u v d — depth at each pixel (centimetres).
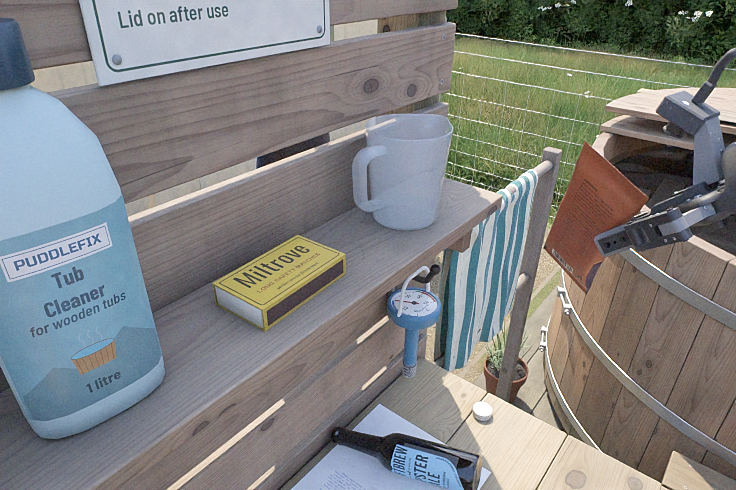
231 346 42.1
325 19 50.3
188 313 45.8
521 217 131.5
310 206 58.5
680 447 138.0
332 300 47.8
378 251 55.6
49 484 31.0
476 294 124.1
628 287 144.4
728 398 123.2
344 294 48.6
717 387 124.9
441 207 65.1
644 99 201.3
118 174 39.3
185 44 39.7
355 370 79.9
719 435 127.7
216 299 46.6
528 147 419.9
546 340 212.1
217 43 41.8
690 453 135.9
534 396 204.9
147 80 38.7
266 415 66.6
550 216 333.0
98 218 29.5
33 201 26.7
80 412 33.3
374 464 76.5
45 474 31.6
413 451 71.7
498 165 387.2
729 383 122.1
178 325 44.3
